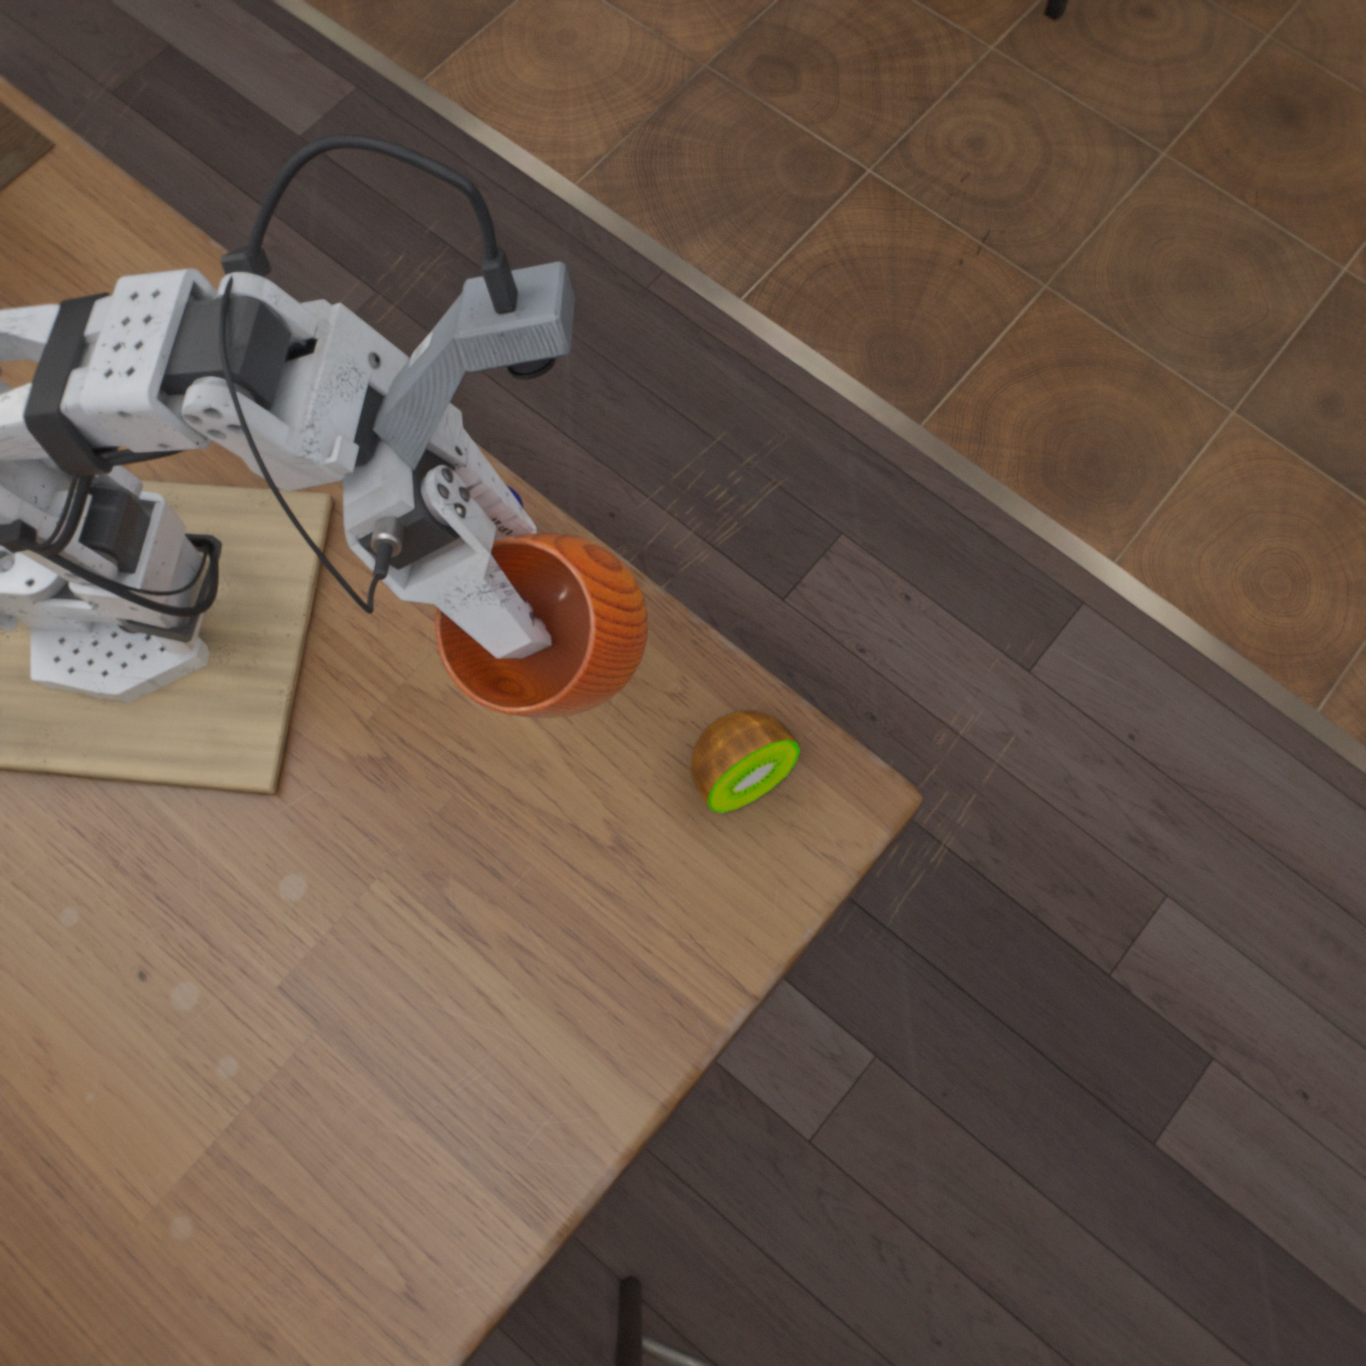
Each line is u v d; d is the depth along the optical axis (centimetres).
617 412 180.4
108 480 57.6
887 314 185.3
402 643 70.9
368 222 191.3
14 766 67.9
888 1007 153.9
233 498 72.8
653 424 179.7
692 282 187.1
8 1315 59.9
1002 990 154.4
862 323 184.8
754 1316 143.0
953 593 171.2
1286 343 183.6
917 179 193.1
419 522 46.8
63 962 65.3
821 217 191.1
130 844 67.3
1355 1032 152.3
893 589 171.4
